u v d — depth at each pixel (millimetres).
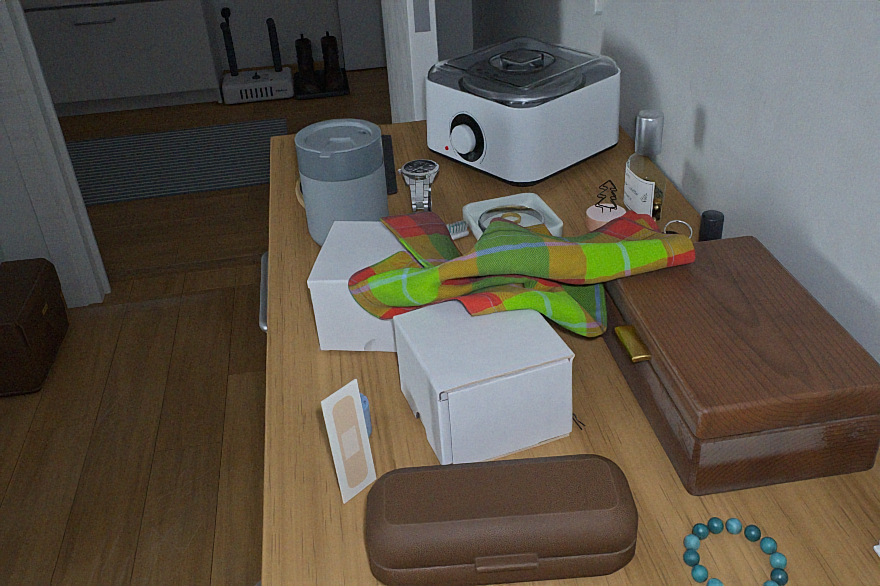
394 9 1527
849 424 563
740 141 808
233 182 2931
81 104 3544
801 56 689
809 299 633
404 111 1574
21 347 1942
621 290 662
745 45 776
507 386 589
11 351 1942
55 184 2153
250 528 1640
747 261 681
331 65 3667
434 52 1255
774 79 734
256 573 1551
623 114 1115
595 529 503
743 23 775
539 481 529
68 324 2225
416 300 651
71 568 1586
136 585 1545
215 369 2063
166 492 1732
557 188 976
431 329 631
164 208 2802
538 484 527
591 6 1153
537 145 938
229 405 1948
